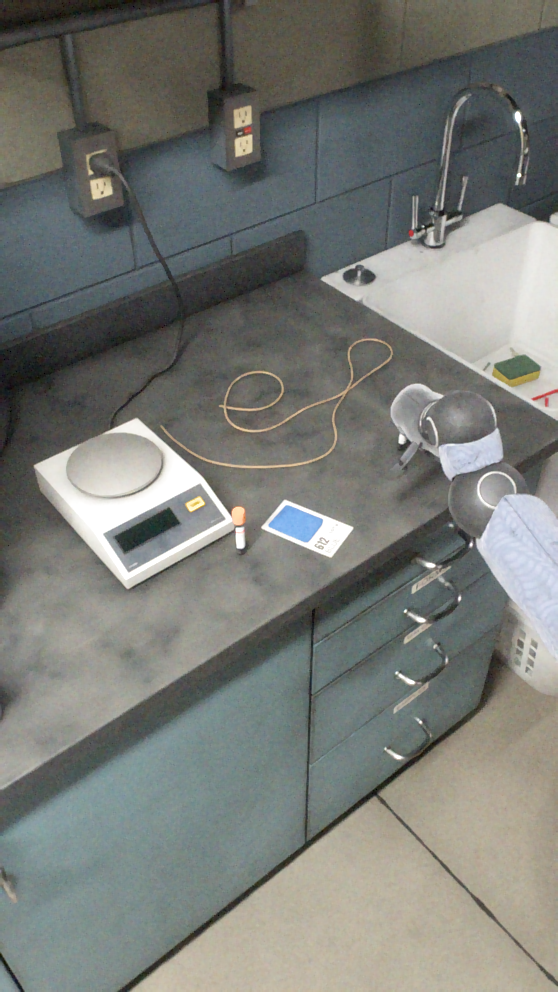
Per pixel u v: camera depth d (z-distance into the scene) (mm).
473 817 1843
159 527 1151
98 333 1503
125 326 1532
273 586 1132
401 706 1622
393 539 1192
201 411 1404
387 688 1534
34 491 1268
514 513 928
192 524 1166
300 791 1537
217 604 1111
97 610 1105
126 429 1282
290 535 1195
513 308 2095
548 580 905
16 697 1011
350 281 1770
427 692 1672
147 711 1026
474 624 1635
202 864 1439
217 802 1348
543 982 1607
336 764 1576
